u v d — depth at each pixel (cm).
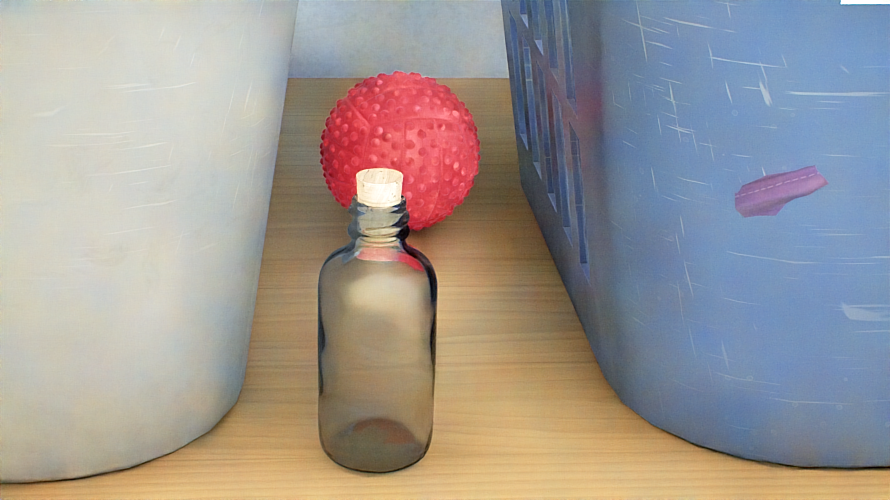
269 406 69.5
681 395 66.7
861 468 66.7
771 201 60.7
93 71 56.4
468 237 84.4
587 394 71.1
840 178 60.3
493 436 68.0
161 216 60.0
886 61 58.3
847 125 59.3
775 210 61.0
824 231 61.3
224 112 59.6
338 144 81.9
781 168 60.3
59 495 63.4
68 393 62.2
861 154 59.9
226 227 62.5
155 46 56.7
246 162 61.9
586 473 65.8
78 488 63.9
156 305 61.7
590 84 65.1
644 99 61.7
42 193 58.2
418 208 81.9
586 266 73.4
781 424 65.4
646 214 64.0
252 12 58.6
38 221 58.7
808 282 62.3
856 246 61.6
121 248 59.9
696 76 59.7
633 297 66.6
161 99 57.7
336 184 82.6
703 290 63.8
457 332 75.6
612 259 67.1
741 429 66.0
